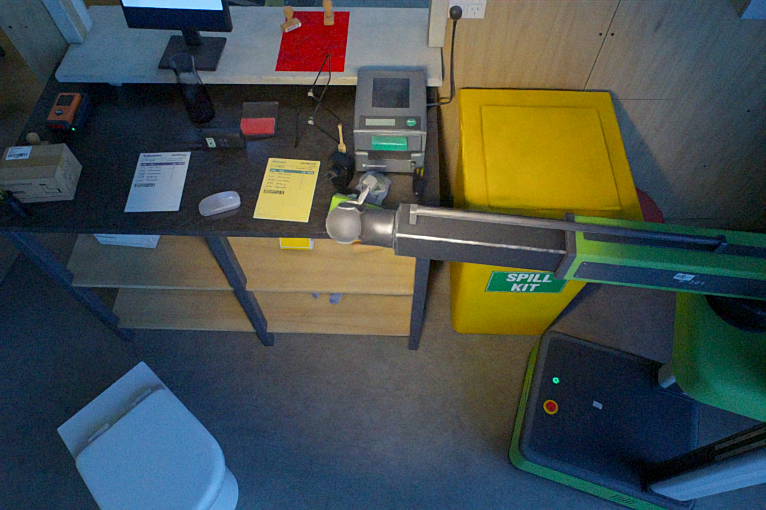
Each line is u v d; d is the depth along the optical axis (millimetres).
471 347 2214
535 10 1560
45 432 2051
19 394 2128
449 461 1986
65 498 1930
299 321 2107
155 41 1698
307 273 1807
